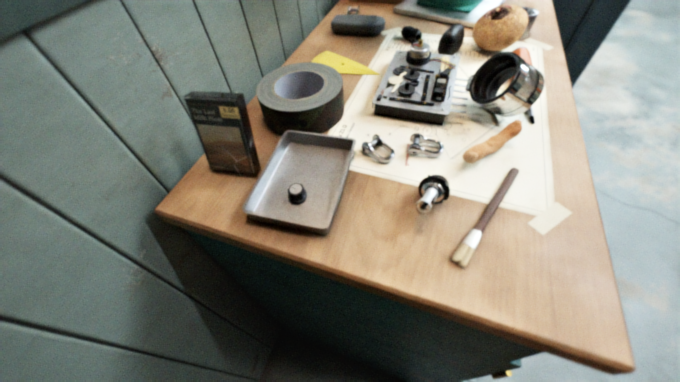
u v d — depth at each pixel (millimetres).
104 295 359
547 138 388
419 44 472
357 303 399
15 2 223
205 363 614
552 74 480
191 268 500
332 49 596
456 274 283
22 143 252
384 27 611
